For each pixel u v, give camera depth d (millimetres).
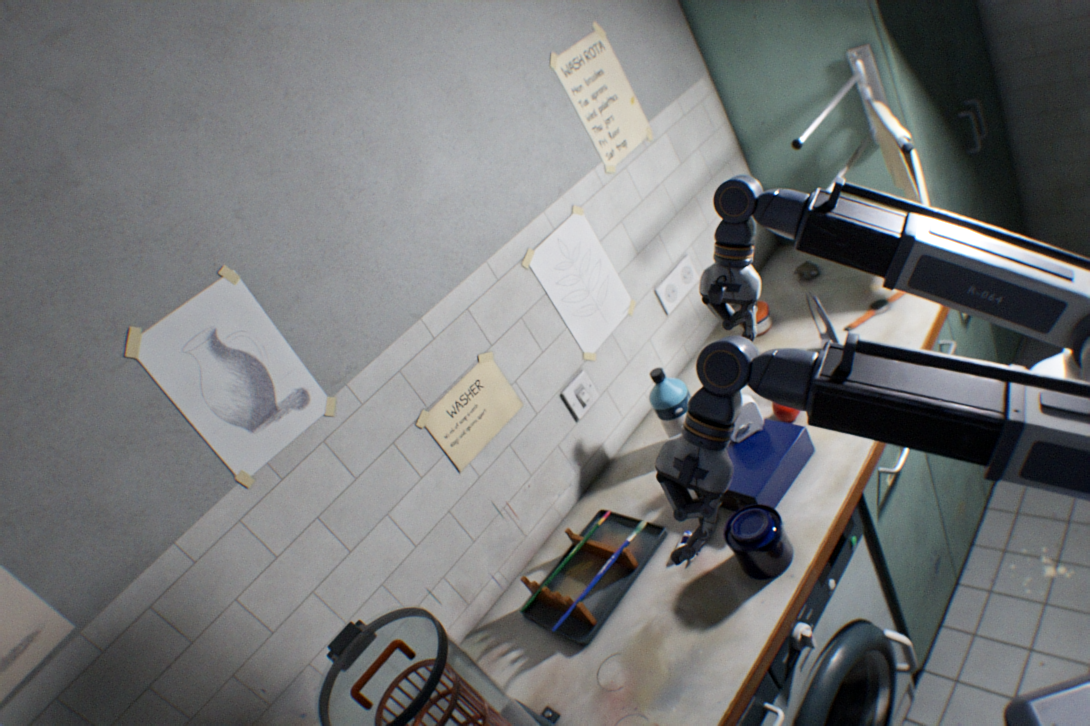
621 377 1684
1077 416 569
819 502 1234
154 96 975
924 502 1518
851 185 854
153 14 961
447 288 1346
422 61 1279
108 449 962
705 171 1868
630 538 1331
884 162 1709
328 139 1168
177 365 1023
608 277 1635
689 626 1159
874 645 1308
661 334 1775
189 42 1001
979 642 1683
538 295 1499
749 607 1128
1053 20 1850
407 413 1301
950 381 640
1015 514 1920
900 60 1539
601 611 1283
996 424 597
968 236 825
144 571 1000
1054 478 591
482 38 1366
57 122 889
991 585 1790
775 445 1313
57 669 914
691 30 1801
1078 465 568
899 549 1433
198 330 1042
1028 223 2336
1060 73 1937
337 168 1182
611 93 1614
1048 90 1996
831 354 699
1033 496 1932
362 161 1213
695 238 1850
